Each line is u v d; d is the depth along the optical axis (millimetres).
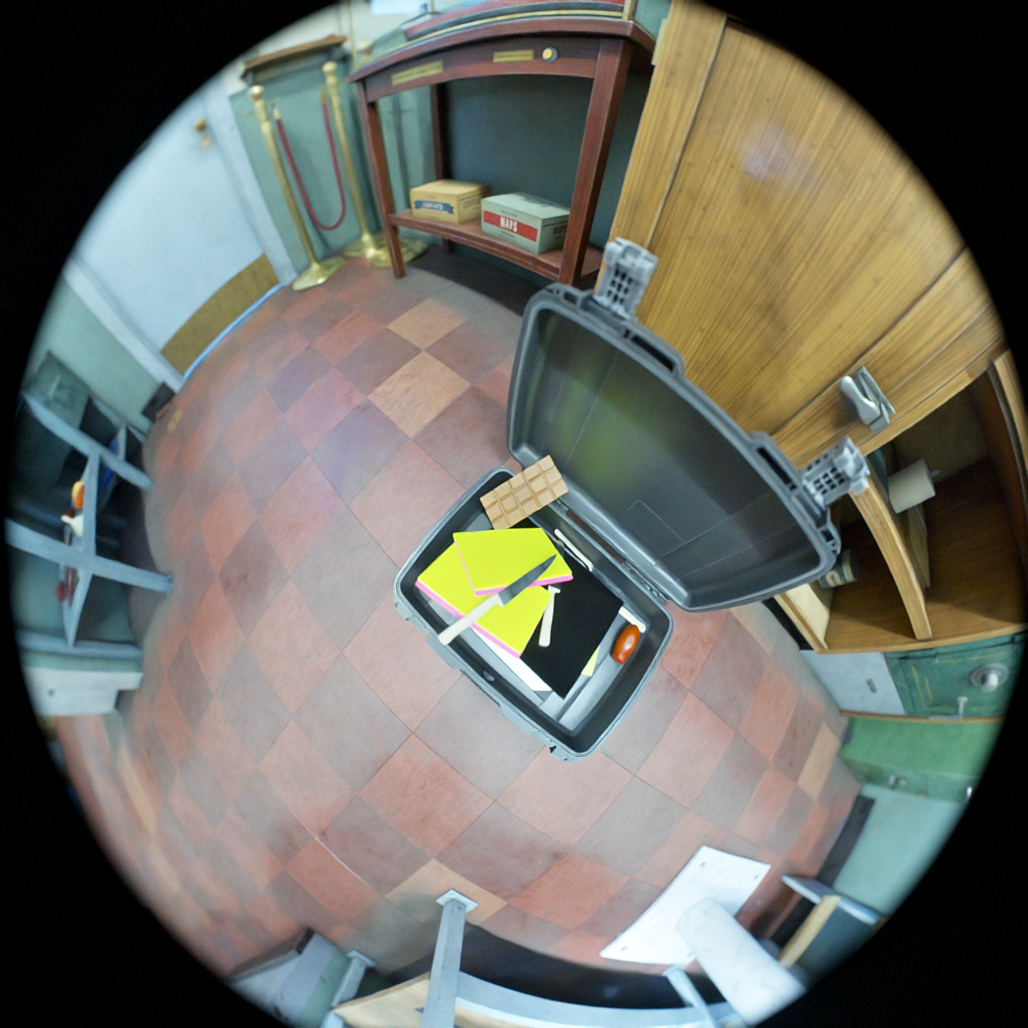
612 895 378
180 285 453
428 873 382
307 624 534
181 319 555
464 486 656
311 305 857
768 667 574
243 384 720
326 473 641
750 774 481
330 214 827
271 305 873
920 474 195
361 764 457
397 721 497
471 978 163
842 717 516
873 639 337
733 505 320
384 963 228
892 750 265
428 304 853
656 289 313
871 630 354
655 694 549
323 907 282
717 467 305
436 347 784
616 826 449
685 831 438
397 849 396
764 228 152
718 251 213
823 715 524
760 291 211
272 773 406
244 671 473
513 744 504
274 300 885
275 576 554
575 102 294
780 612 619
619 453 414
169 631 450
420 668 536
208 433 653
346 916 286
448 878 383
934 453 227
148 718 332
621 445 400
